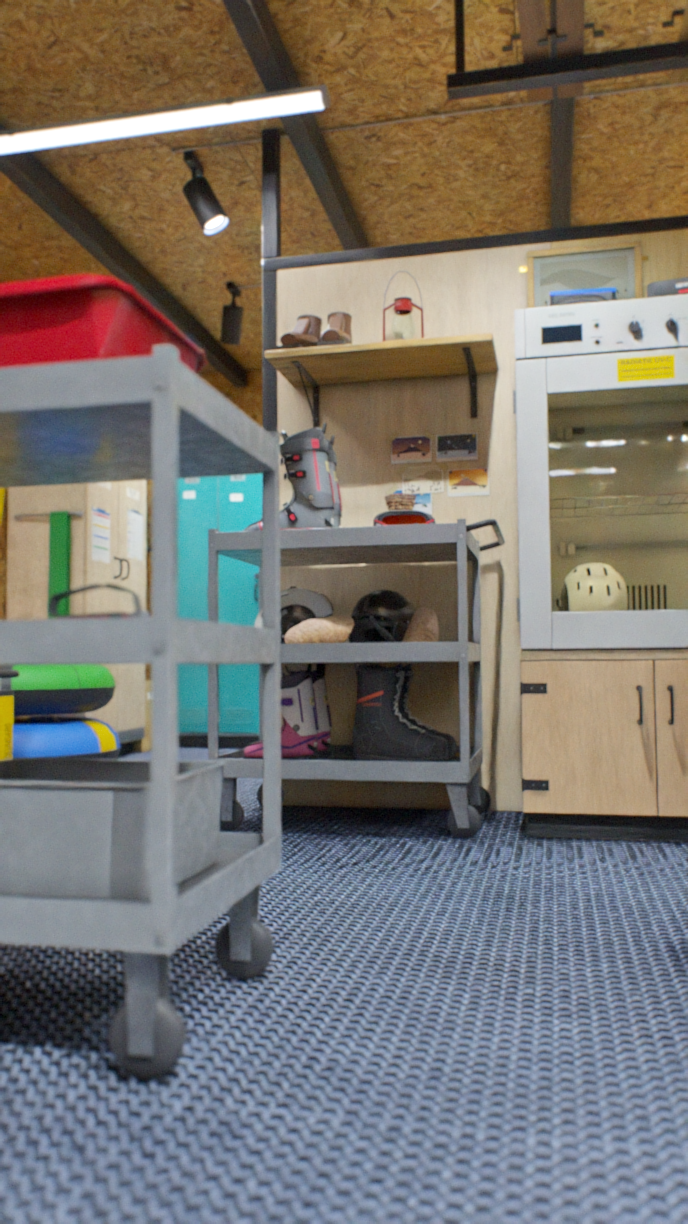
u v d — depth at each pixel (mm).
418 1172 960
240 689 5711
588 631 2715
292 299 3528
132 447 1433
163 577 1162
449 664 3325
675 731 2653
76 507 4898
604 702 2699
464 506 3345
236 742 5746
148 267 4788
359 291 3473
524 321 2806
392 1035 1313
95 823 1268
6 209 4195
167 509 1166
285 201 4134
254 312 5378
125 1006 1184
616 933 1797
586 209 4214
